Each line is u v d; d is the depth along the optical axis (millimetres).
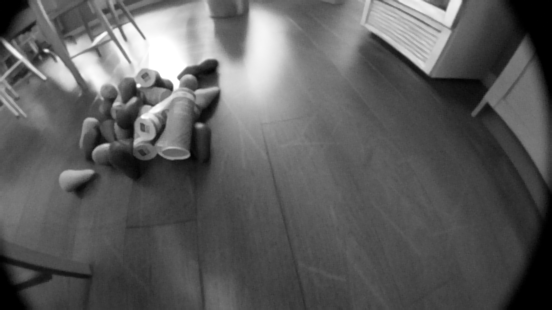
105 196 421
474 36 477
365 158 467
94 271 305
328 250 343
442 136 502
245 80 687
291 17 1170
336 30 1013
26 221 352
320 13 1250
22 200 396
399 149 480
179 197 421
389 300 272
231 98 625
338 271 318
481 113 539
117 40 777
